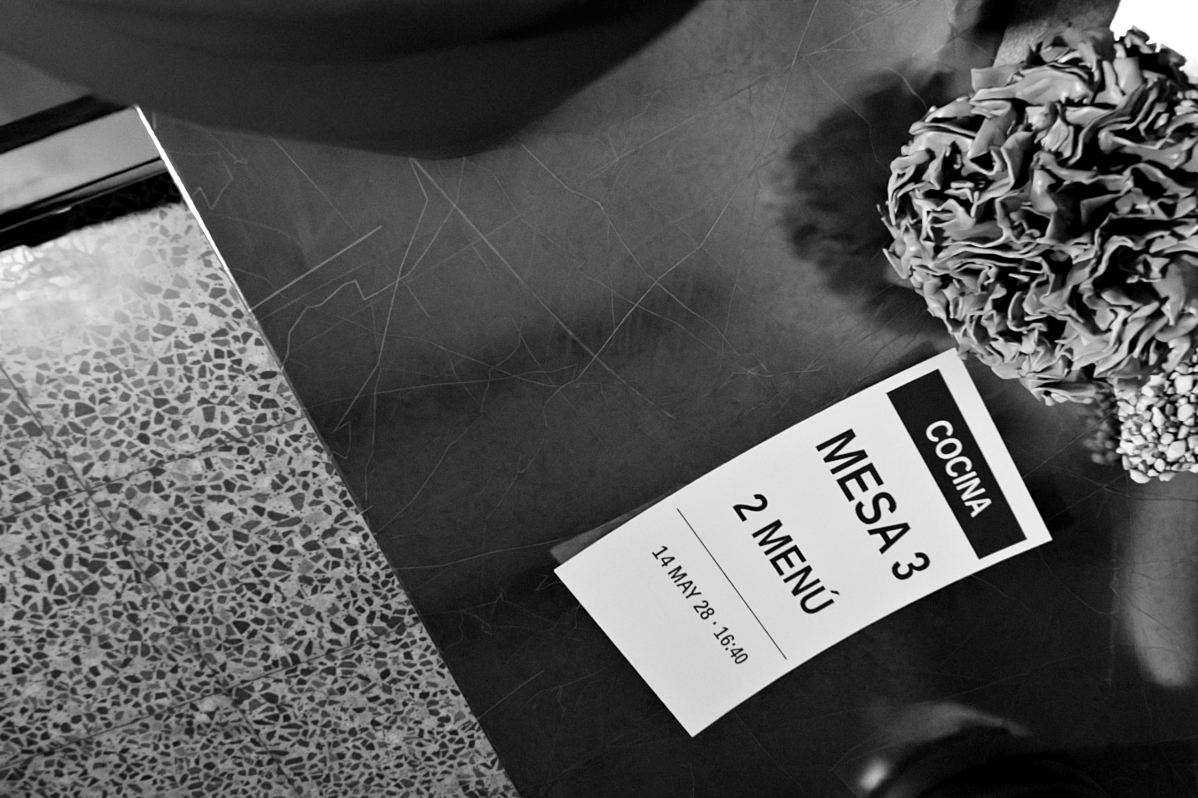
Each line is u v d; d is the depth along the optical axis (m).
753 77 0.190
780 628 0.241
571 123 0.187
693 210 0.198
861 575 0.241
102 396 1.058
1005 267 0.185
